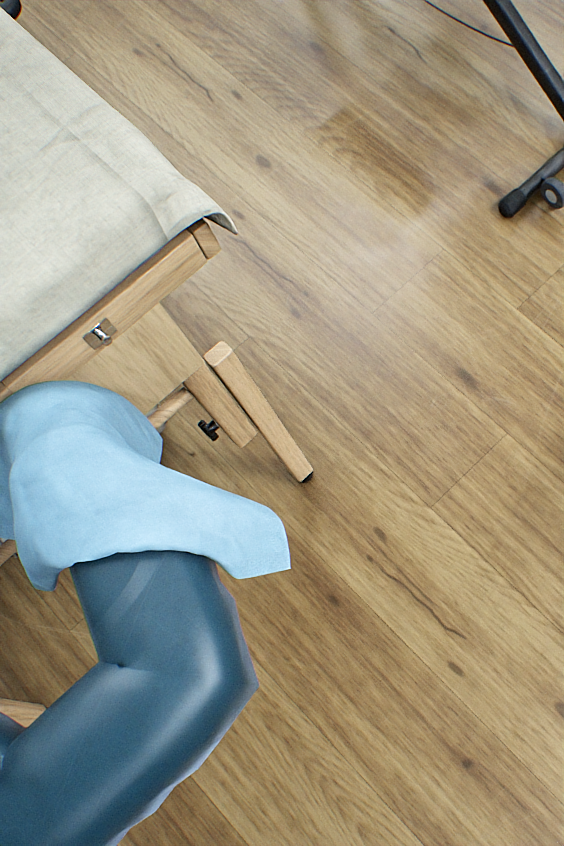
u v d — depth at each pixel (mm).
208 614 521
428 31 1571
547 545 1243
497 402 1321
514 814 1128
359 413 1329
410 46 1562
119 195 628
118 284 665
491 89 1519
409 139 1494
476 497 1273
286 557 598
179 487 556
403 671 1197
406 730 1170
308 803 1147
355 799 1146
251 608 1239
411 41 1566
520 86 1517
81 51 1606
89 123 654
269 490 1297
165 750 495
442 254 1414
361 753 1164
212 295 1415
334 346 1370
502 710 1171
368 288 1401
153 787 501
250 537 574
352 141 1500
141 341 797
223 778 1164
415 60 1551
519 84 1519
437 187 1458
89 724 493
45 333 636
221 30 1602
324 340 1375
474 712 1173
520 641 1200
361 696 1189
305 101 1535
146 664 502
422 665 1198
